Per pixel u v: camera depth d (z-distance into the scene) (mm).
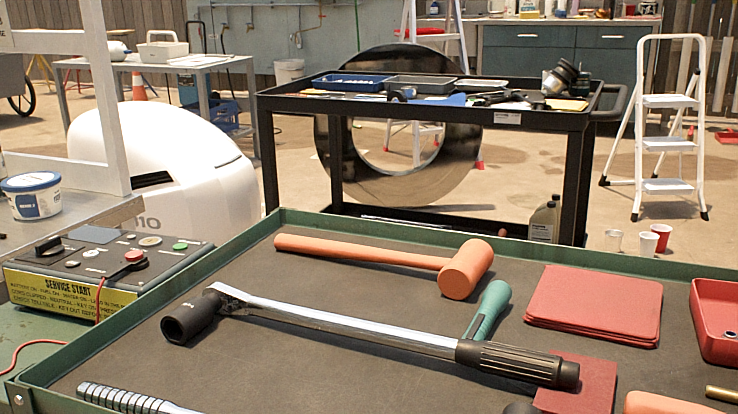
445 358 682
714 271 847
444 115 2095
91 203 1423
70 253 965
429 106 2105
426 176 3529
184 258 942
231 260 975
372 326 716
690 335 744
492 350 655
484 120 2046
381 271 925
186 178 2776
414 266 899
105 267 919
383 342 709
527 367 636
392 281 895
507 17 5228
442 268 840
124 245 993
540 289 827
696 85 5073
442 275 833
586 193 2579
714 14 5102
